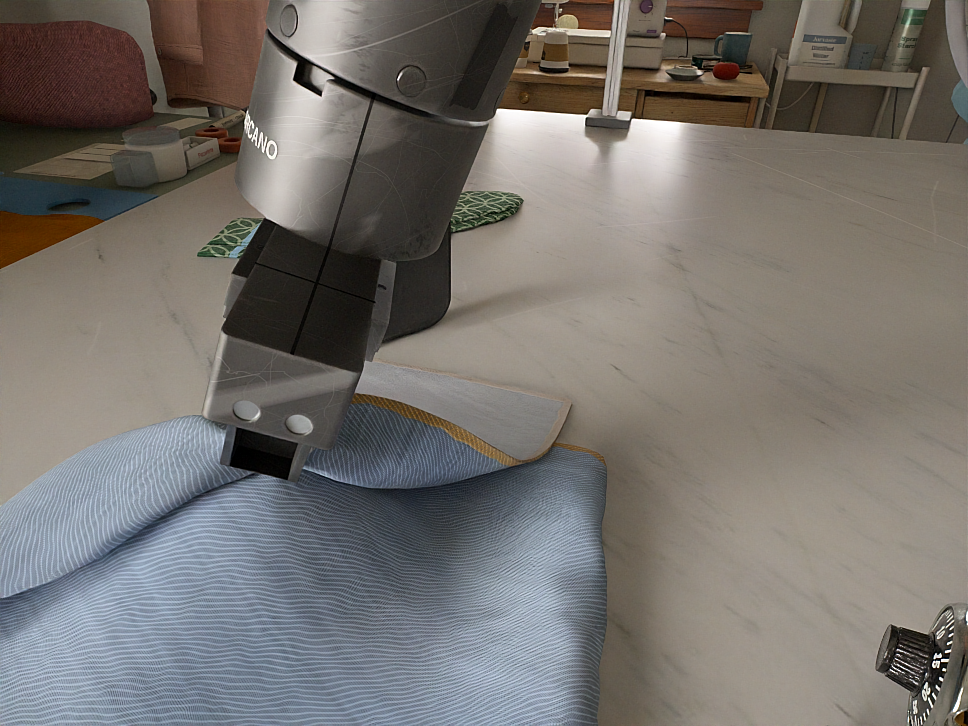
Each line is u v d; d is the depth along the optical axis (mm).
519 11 142
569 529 253
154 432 237
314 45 137
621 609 242
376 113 141
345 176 148
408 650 221
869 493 297
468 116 151
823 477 305
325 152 146
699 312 444
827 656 227
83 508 213
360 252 160
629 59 1934
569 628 213
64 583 228
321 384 123
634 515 282
